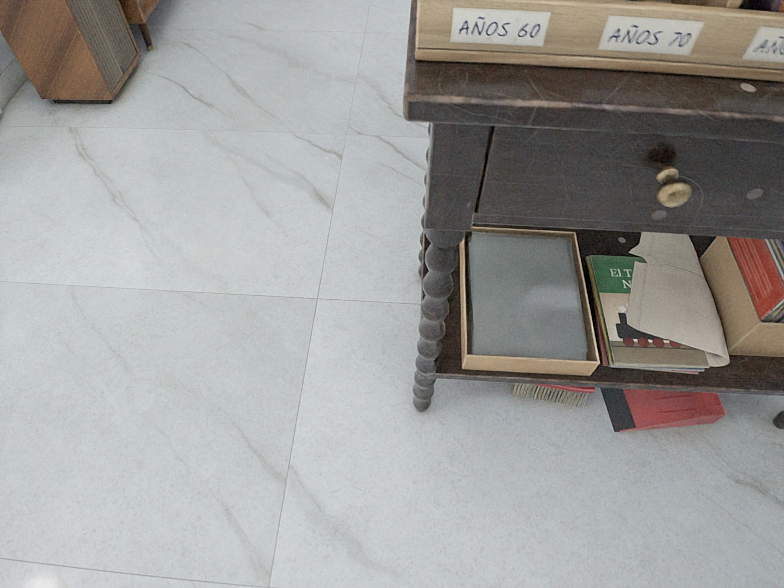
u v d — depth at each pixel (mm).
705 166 447
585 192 484
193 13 1943
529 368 863
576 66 385
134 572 856
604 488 938
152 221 1319
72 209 1345
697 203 485
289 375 1070
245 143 1494
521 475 953
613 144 435
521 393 1037
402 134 1515
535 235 1005
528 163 460
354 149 1477
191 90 1648
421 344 803
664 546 879
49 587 840
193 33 1856
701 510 913
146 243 1276
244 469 959
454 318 939
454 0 350
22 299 1179
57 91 1555
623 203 492
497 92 368
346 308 1165
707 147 430
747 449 976
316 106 1594
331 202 1355
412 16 433
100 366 1080
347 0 1992
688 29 353
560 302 955
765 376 870
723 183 461
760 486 935
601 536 890
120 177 1414
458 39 374
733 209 487
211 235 1290
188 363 1085
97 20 1464
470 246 1032
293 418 1017
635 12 347
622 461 966
